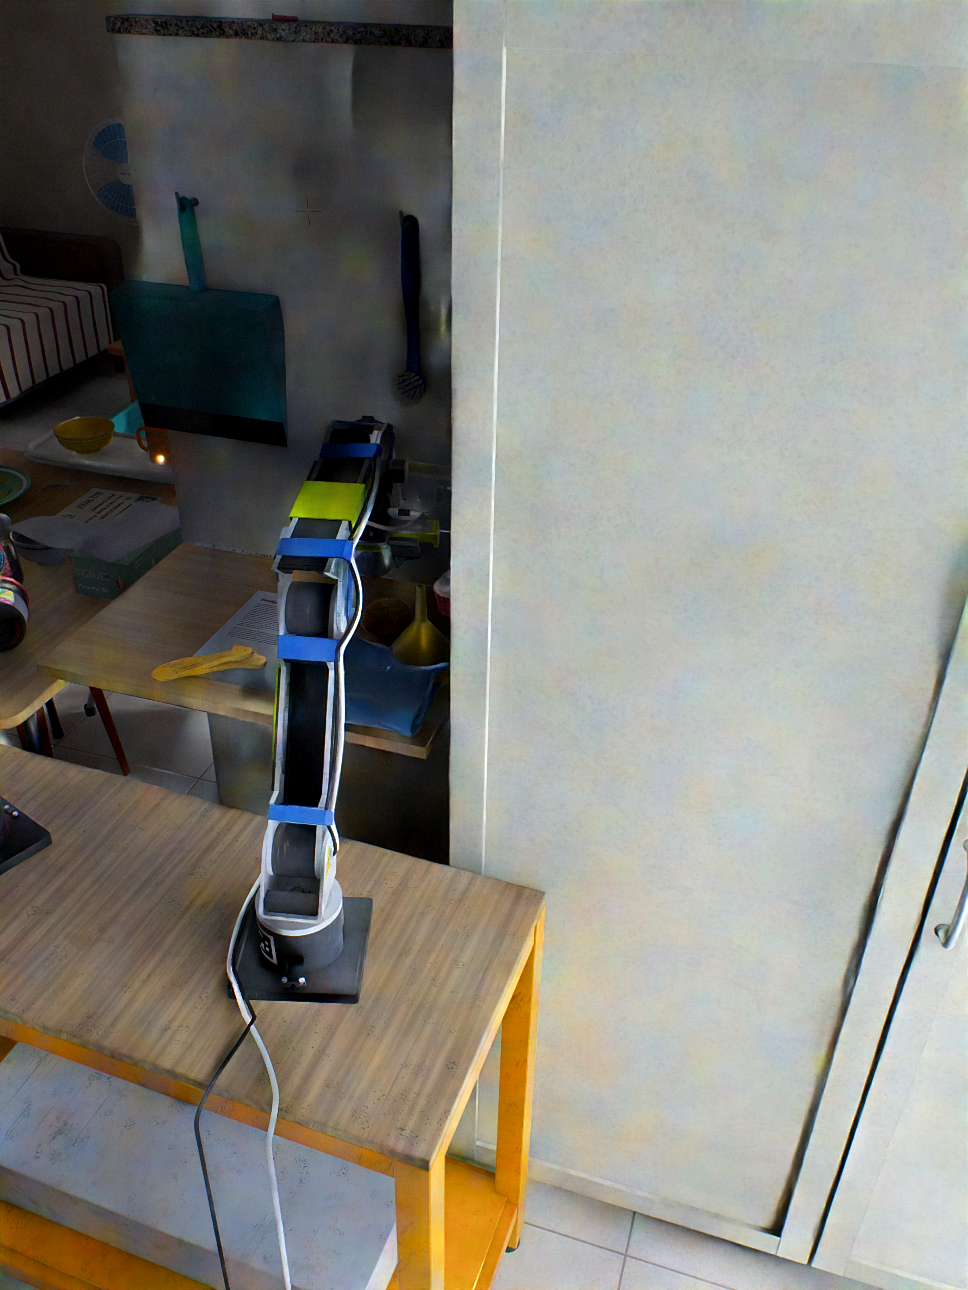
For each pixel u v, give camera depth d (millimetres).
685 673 1173
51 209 4931
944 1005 1294
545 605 1184
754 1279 1674
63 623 1834
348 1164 1554
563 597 1172
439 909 1306
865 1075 1381
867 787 1175
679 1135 1565
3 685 1680
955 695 1081
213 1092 1108
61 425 2369
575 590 1163
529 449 1097
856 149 877
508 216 988
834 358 963
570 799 1312
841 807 1198
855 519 1031
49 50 4560
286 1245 1456
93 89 4586
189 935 1265
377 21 1381
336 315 1538
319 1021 1168
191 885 1332
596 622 1175
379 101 1374
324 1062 1125
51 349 4491
